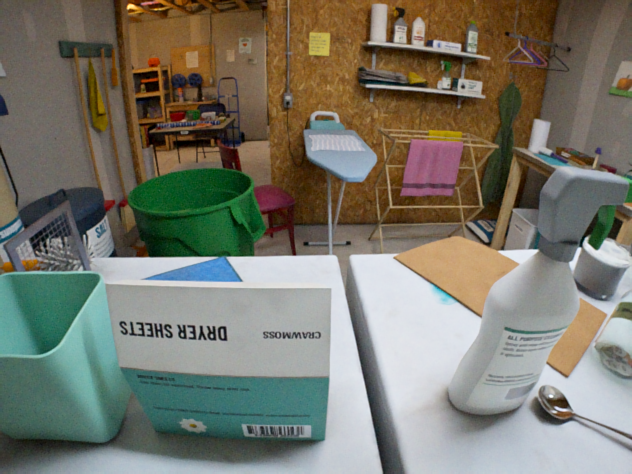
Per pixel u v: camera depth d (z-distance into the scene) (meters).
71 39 1.529
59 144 1.559
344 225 2.948
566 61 2.101
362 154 1.737
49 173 1.490
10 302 0.289
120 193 2.339
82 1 1.570
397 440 0.307
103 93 1.977
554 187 0.218
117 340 0.241
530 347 0.267
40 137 1.390
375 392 0.407
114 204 2.057
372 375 0.426
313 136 2.125
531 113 2.535
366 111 2.488
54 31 1.384
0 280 0.277
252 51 5.220
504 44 2.243
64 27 1.455
